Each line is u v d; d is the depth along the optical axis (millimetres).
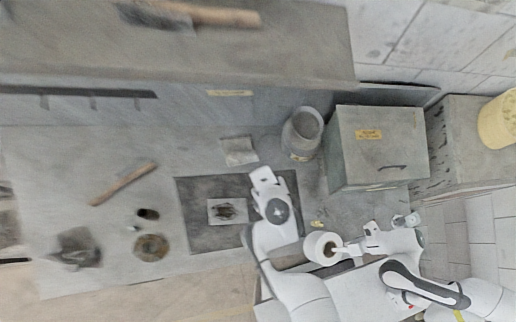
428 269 2148
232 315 1752
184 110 739
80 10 365
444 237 1895
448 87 906
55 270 728
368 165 803
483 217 1539
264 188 541
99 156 752
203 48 422
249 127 897
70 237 728
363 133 791
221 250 879
